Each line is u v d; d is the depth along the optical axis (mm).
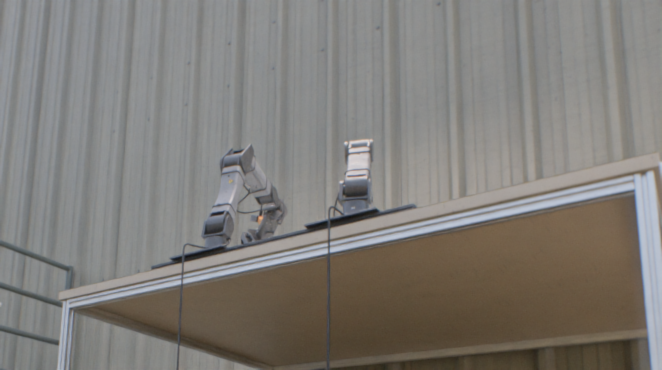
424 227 1446
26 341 4445
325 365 2952
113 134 4303
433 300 2014
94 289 2054
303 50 3505
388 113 3099
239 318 2298
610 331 2295
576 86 2654
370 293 1968
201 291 2007
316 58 3440
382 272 1782
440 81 3009
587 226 1444
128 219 4070
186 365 3586
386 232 1492
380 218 1496
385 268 1751
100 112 4417
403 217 1462
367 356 2835
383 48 3185
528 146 2691
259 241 1710
